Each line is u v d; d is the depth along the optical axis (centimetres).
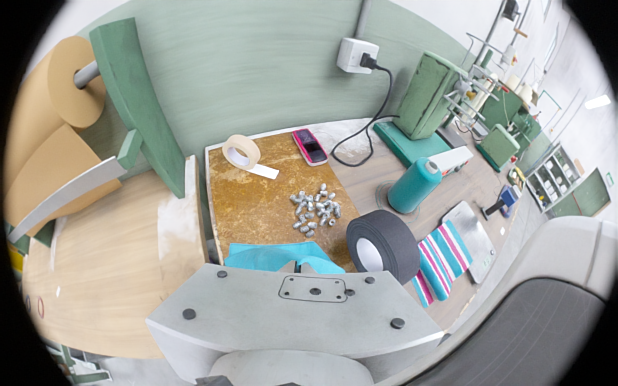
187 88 29.2
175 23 16.9
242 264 25.0
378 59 42.9
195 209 35.3
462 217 40.5
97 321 12.4
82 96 8.9
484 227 42.0
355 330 5.5
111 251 23.7
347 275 10.0
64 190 9.4
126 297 19.8
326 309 6.8
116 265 22.6
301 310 6.7
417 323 5.4
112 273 21.1
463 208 42.6
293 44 32.0
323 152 44.7
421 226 39.1
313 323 5.9
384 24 32.9
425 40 39.8
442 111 45.9
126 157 15.4
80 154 11.6
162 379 42.2
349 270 31.1
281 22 26.6
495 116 86.3
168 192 36.2
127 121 16.5
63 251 15.2
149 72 21.3
